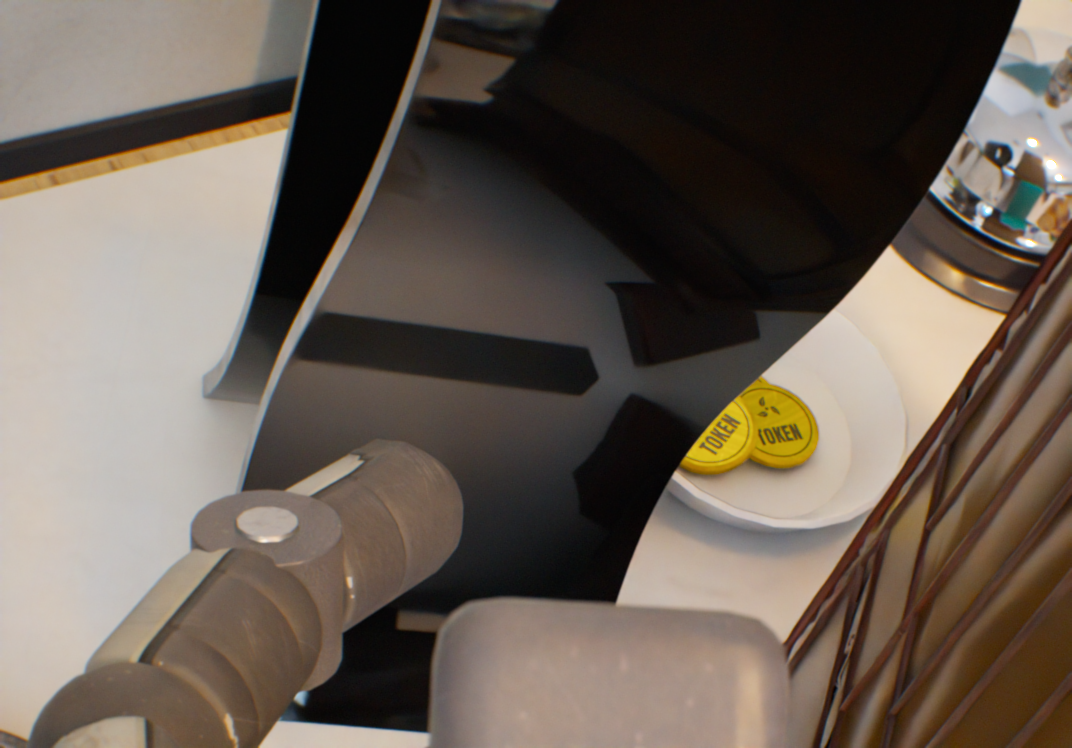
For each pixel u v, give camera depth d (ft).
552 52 1.118
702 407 1.479
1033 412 1.130
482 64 1.119
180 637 0.761
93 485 1.703
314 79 1.460
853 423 1.936
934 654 1.118
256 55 4.803
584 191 1.205
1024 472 1.103
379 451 0.888
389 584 0.861
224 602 0.783
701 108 1.155
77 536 1.676
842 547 1.887
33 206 1.821
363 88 1.470
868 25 1.131
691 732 0.386
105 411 1.740
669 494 1.862
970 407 1.264
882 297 2.052
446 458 1.531
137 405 1.752
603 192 1.206
